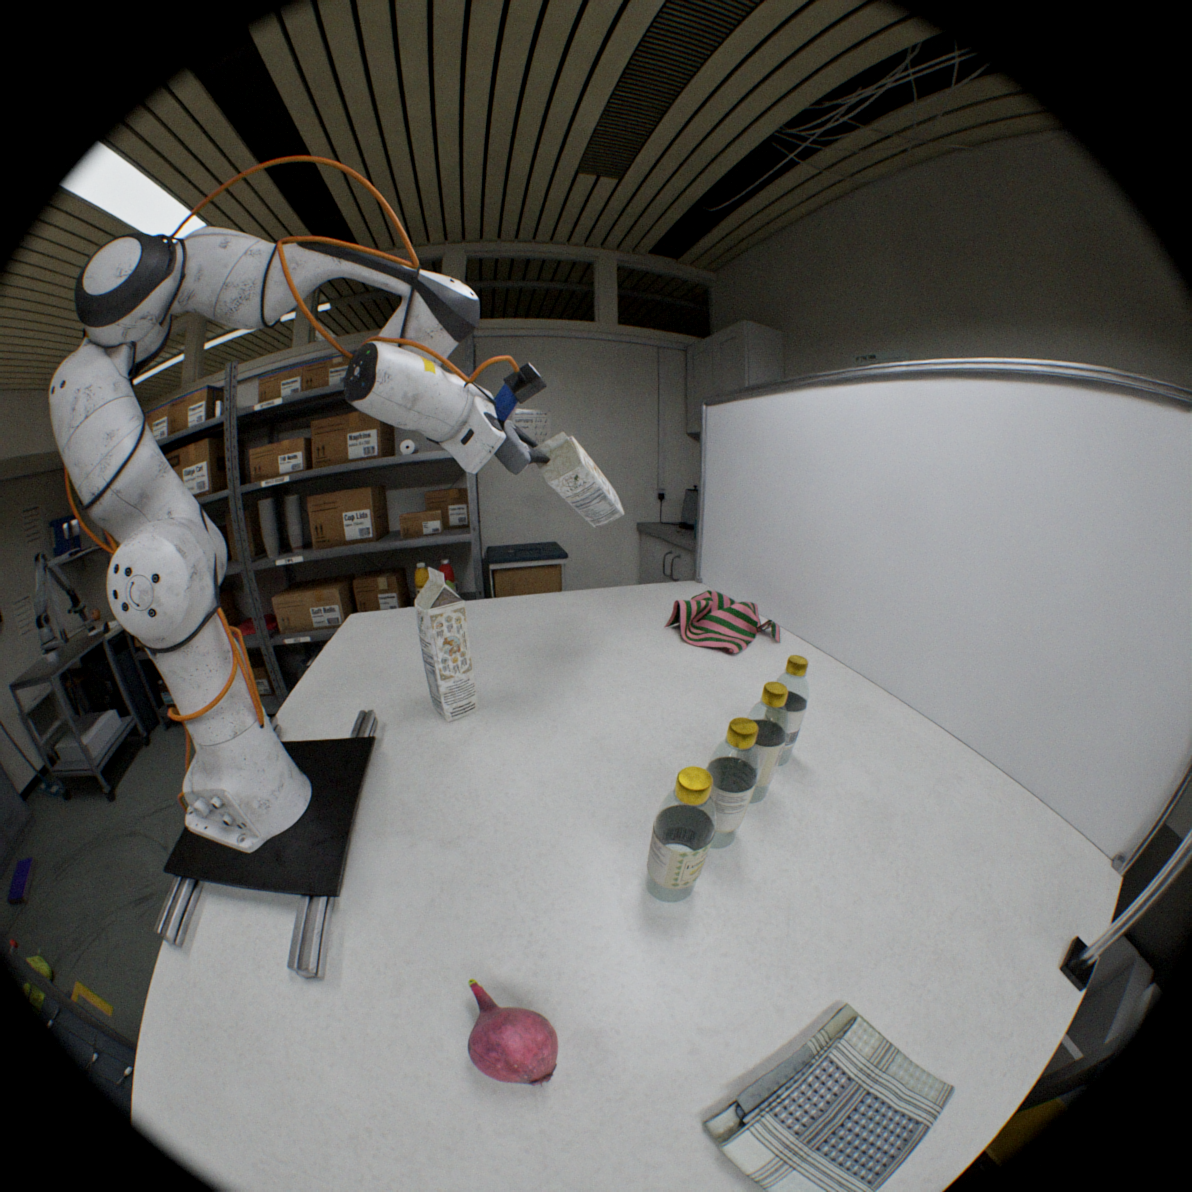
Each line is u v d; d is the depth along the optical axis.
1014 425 0.326
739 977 0.246
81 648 0.787
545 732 0.633
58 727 0.745
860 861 0.344
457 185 0.923
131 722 1.144
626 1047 0.191
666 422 2.148
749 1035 0.186
